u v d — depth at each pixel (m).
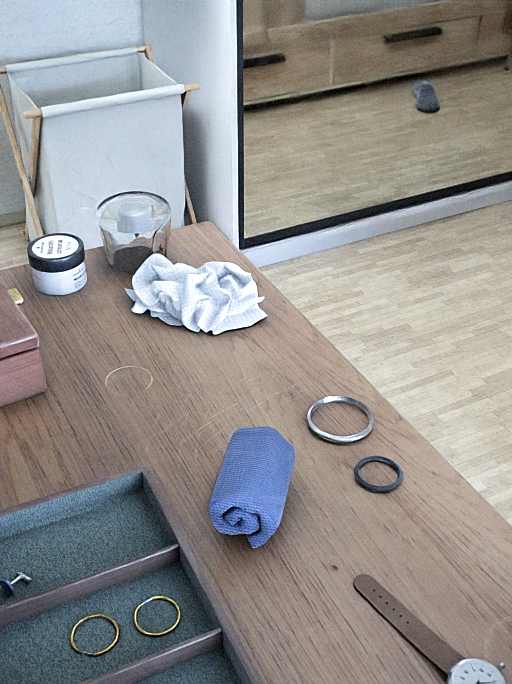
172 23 2.603
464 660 0.609
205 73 2.487
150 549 0.690
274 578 0.676
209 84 2.483
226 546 0.701
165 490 0.749
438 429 2.158
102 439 0.800
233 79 2.355
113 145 2.452
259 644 0.629
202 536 0.709
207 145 2.614
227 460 0.709
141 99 2.397
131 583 0.664
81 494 0.713
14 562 0.680
